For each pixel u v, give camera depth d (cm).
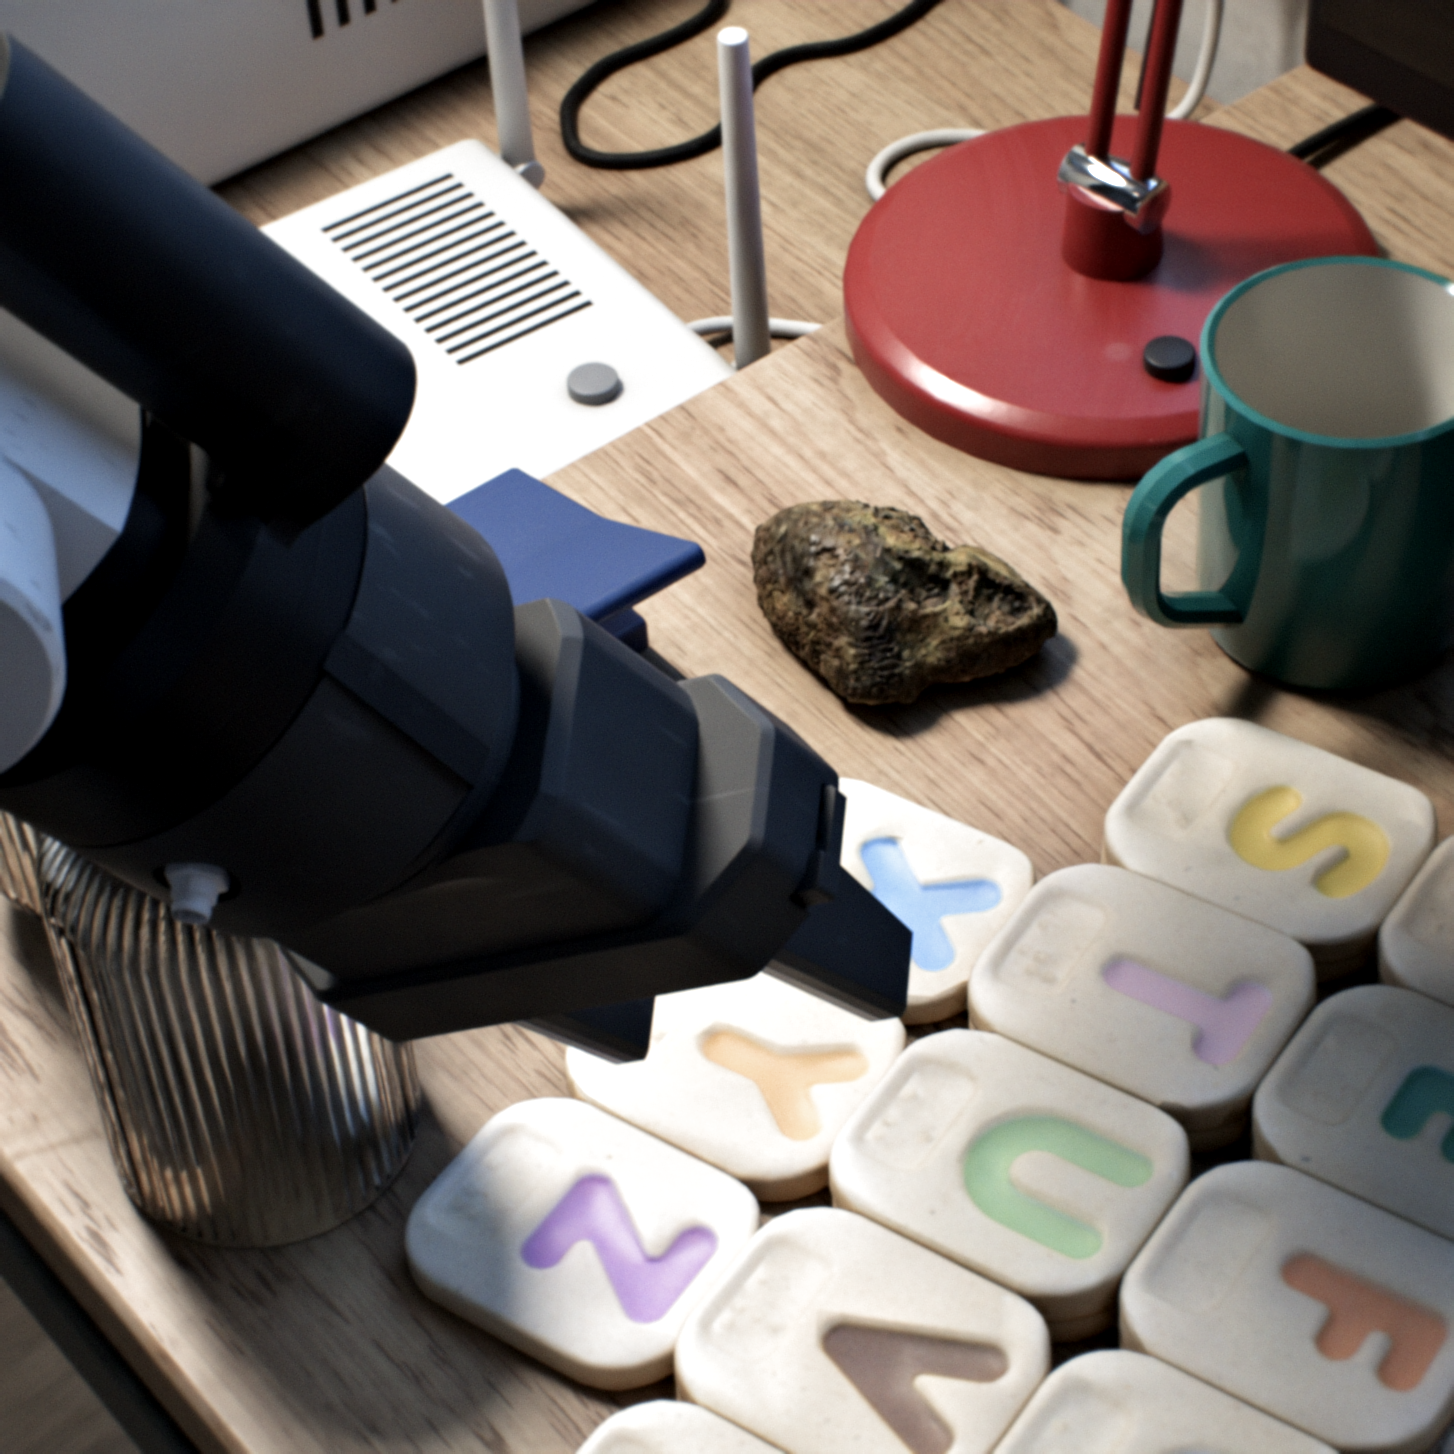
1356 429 103.5
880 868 96.2
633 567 95.6
